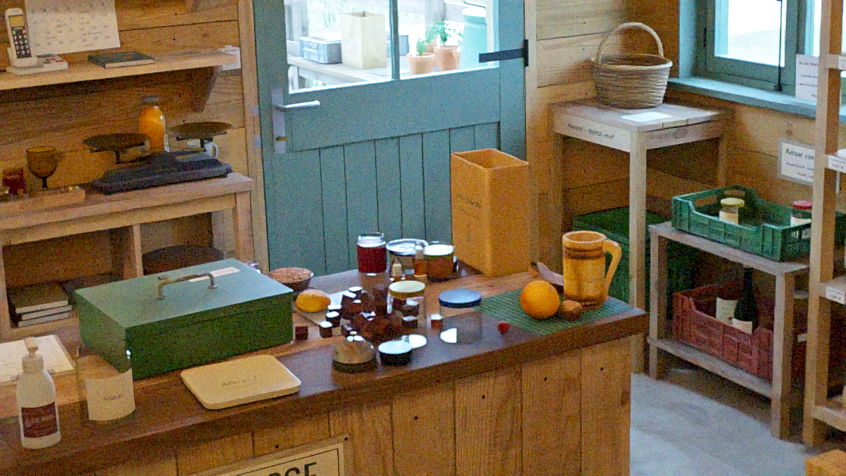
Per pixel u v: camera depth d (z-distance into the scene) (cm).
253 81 444.5
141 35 423.2
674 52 506.0
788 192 464.9
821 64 393.0
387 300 277.5
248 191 420.7
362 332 266.7
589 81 513.4
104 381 226.3
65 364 258.4
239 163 448.3
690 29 502.7
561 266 518.8
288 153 456.0
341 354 250.7
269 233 458.5
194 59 409.4
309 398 241.2
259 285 268.2
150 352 250.3
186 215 413.2
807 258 423.8
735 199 449.5
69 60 413.5
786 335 417.8
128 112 426.1
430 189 488.5
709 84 491.3
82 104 418.2
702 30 502.9
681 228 457.3
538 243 516.9
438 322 272.1
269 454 241.4
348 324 269.8
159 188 412.5
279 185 456.7
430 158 485.8
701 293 473.4
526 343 263.1
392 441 255.5
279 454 242.4
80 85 416.8
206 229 447.1
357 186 473.3
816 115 397.7
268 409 237.4
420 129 479.9
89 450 222.3
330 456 247.9
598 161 523.2
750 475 402.9
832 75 392.2
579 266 276.7
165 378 251.1
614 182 529.2
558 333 267.2
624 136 467.4
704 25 501.5
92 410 227.7
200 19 431.7
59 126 416.1
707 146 497.6
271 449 242.2
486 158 317.6
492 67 490.2
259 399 238.5
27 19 404.0
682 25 500.4
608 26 512.7
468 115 488.8
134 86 425.5
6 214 387.7
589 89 514.1
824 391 417.8
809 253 425.7
